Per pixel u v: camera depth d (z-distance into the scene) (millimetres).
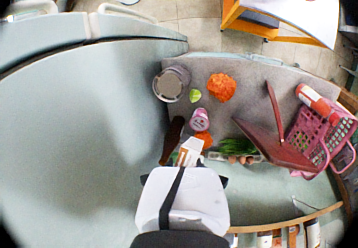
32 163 57
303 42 262
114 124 206
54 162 87
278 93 288
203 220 64
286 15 158
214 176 136
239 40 765
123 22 170
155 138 411
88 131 147
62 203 83
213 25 748
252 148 396
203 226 64
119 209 206
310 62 569
